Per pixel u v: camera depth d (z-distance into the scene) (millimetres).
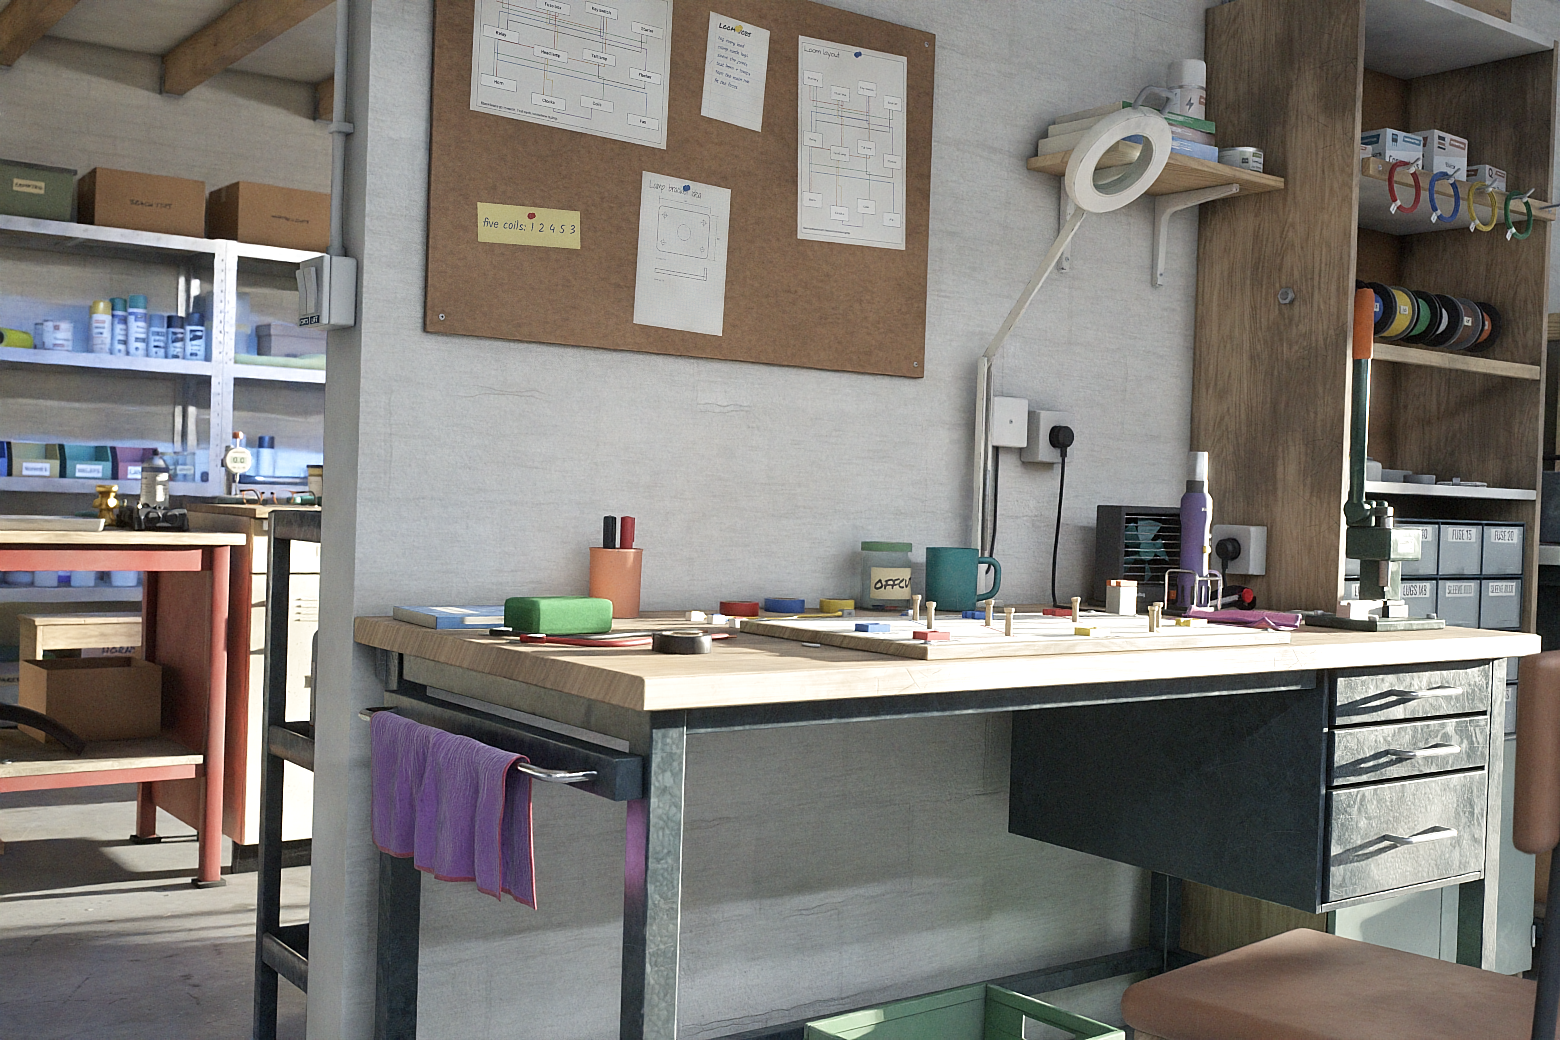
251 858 3763
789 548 2384
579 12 2133
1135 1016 1513
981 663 1682
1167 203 2819
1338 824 2113
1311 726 2112
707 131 2261
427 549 2041
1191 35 2889
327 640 2052
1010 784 2557
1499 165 3103
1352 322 2667
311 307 1985
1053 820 2480
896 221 2472
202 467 6333
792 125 2349
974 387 2597
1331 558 2675
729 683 1490
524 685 1693
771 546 2364
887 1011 2291
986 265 2605
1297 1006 1475
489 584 2094
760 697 1512
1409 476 2918
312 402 6590
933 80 2509
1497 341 3099
